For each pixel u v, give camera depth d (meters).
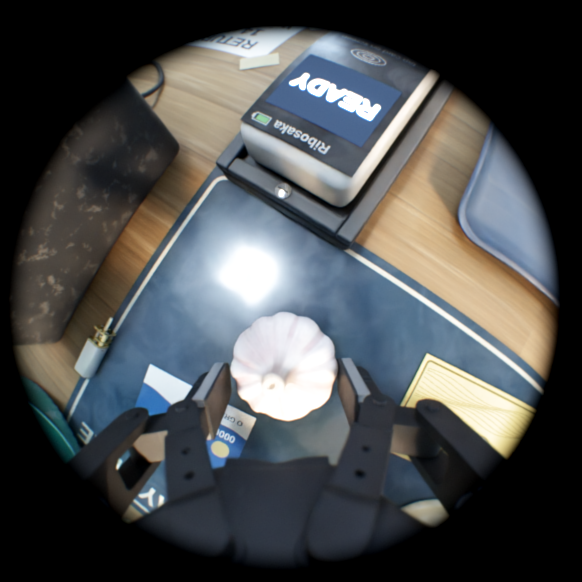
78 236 0.138
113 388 0.169
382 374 0.149
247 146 0.136
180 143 0.179
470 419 0.139
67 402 0.174
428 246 0.152
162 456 0.086
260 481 0.060
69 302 0.159
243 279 0.164
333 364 0.125
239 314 0.162
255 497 0.055
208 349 0.163
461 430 0.069
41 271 0.127
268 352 0.116
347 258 0.157
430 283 0.150
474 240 0.132
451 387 0.143
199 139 0.177
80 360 0.162
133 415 0.084
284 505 0.053
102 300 0.176
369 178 0.146
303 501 0.053
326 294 0.157
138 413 0.086
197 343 0.164
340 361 0.126
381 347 0.150
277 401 0.116
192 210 0.172
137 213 0.178
